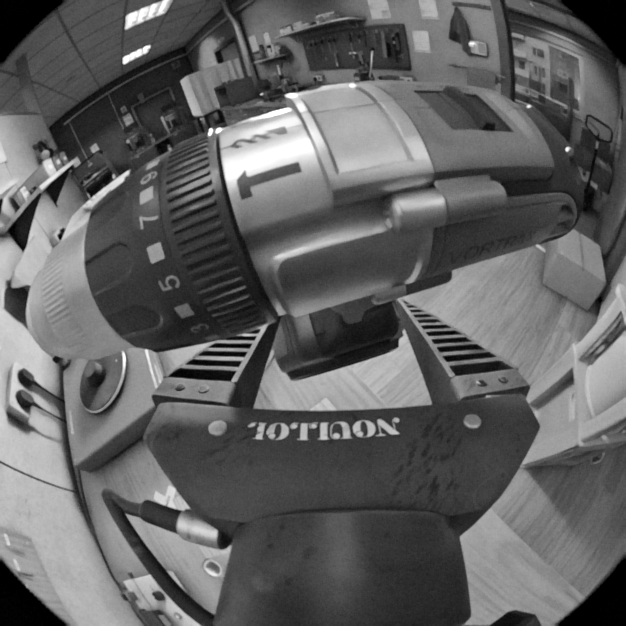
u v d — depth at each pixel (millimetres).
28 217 518
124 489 364
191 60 4006
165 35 2226
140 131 4297
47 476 287
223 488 53
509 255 1636
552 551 481
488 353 109
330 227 50
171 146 5376
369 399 413
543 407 941
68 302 52
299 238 51
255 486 54
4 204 434
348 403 416
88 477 378
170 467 58
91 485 366
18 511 129
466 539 241
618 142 981
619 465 538
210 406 81
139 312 53
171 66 3941
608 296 982
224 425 72
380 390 1310
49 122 2521
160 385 99
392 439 66
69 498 308
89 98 3147
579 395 595
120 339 60
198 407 81
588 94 1246
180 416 76
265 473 58
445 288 1587
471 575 196
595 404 514
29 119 587
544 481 776
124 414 400
